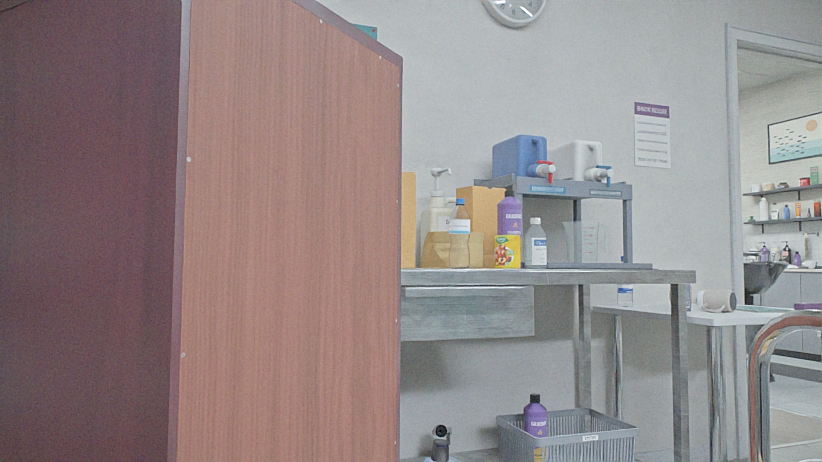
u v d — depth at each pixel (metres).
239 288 0.702
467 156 2.310
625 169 2.588
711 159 2.776
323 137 0.859
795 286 5.705
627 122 2.607
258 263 0.732
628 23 2.641
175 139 0.629
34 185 0.759
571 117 2.500
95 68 0.708
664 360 2.606
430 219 2.051
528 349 2.360
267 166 0.751
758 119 6.590
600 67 2.571
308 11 0.834
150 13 0.663
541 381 2.373
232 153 0.697
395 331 1.033
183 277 0.630
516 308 1.658
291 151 0.794
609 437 1.876
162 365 0.618
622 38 2.624
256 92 0.736
